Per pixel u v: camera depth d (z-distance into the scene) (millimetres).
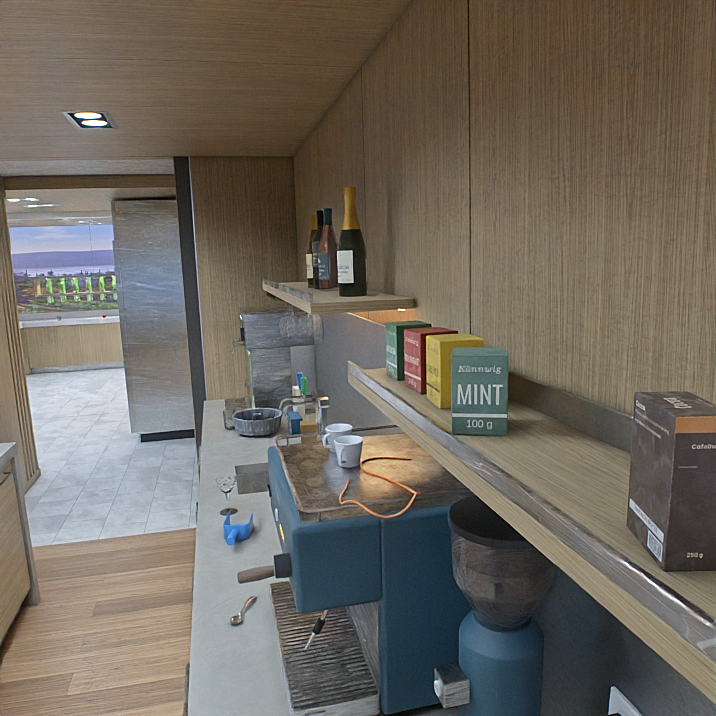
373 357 2107
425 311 1581
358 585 1023
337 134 2462
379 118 1859
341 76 2120
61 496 4636
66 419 7019
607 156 812
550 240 970
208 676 1250
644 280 761
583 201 875
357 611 1238
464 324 1338
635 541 552
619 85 775
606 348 849
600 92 814
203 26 1612
